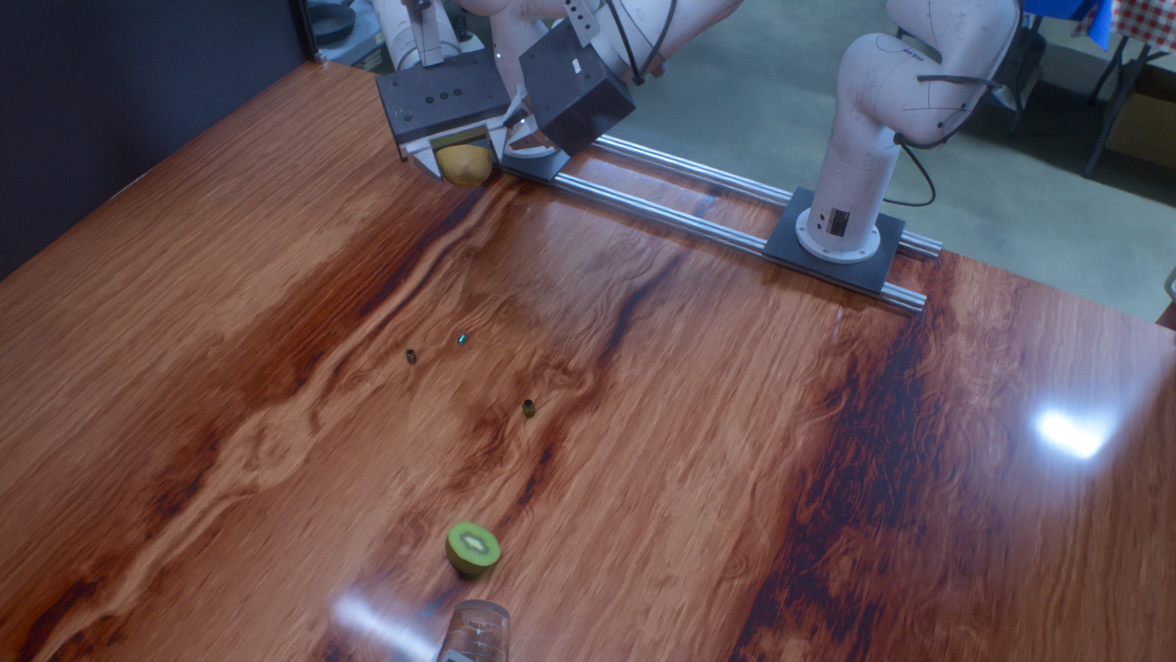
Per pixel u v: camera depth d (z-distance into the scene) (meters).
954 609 0.780
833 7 3.541
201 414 0.947
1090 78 3.171
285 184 1.258
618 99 0.687
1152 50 3.390
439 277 1.109
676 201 1.224
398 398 0.965
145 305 1.074
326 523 0.849
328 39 1.767
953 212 2.526
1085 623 0.764
